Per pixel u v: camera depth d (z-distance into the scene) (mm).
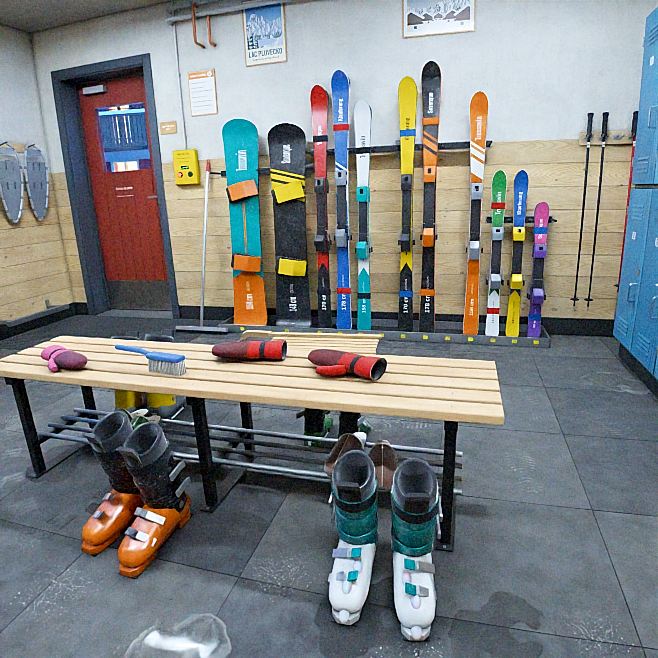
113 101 3784
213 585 1206
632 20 2554
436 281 3305
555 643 997
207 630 1074
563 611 1078
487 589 1159
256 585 1203
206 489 1504
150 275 4166
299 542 1356
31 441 1684
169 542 1367
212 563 1283
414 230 3136
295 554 1309
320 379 1406
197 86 3363
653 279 2143
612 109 2716
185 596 1171
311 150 3187
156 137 3562
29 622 1088
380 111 3086
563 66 2723
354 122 3046
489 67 2835
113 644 1034
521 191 2905
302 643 1034
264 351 1551
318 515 1471
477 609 1102
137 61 3427
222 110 3374
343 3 2951
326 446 1880
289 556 1302
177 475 1398
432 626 1063
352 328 3465
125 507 1385
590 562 1221
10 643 1028
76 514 1498
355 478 1201
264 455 1559
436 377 1386
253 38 3159
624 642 983
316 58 3096
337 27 3004
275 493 1590
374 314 3497
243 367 1528
